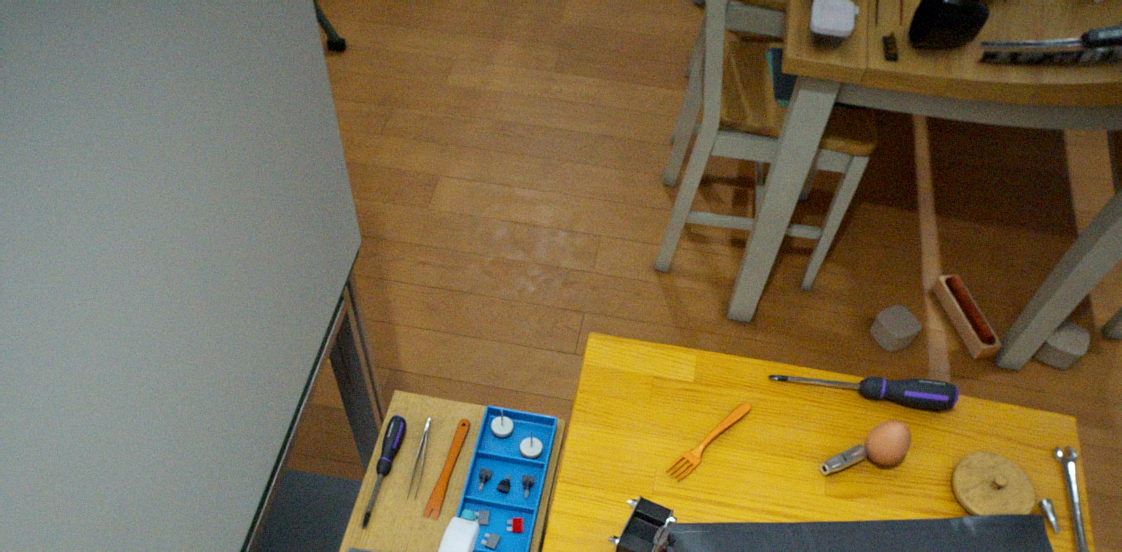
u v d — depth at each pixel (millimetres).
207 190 661
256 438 846
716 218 2050
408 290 2172
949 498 836
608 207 2338
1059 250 2314
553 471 999
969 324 2109
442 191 2352
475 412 1037
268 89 731
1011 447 868
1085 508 835
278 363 869
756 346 2112
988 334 2072
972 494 826
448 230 2279
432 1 2811
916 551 805
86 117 503
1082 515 831
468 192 2353
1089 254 1756
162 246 612
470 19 2764
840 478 844
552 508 820
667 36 2746
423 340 2094
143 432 633
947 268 2266
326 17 2593
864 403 890
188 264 654
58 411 526
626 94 2587
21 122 455
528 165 2413
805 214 2348
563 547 799
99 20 506
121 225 556
